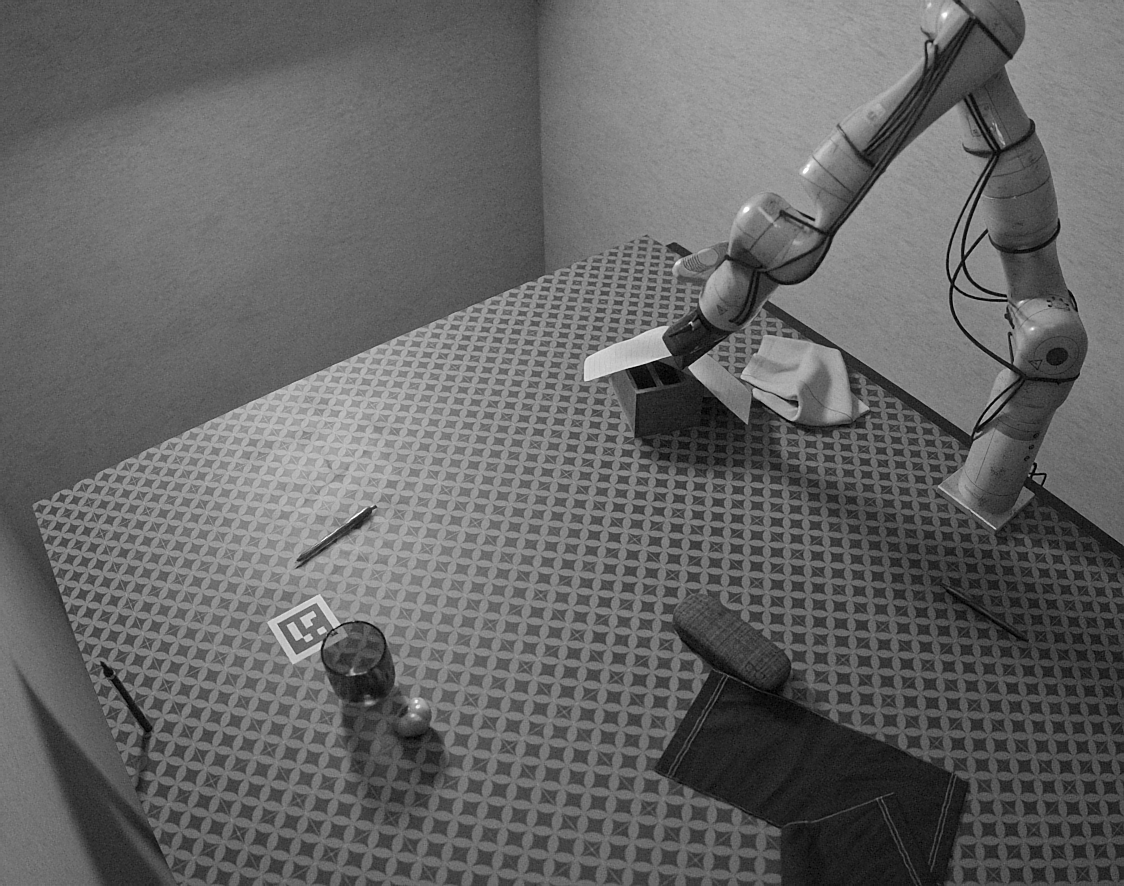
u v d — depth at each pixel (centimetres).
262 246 209.1
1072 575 115.1
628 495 128.0
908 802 92.3
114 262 185.4
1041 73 127.3
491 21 215.1
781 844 88.4
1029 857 86.3
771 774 95.8
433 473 131.5
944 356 170.3
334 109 201.5
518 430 138.1
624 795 94.7
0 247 165.4
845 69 158.0
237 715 101.5
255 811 92.4
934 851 87.7
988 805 91.4
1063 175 132.6
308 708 102.6
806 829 89.7
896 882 85.2
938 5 82.1
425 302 252.6
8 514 197.6
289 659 107.6
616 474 131.0
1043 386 106.5
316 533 123.0
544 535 122.7
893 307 175.5
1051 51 124.1
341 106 202.3
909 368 179.1
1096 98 121.7
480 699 103.9
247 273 210.3
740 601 114.0
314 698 103.6
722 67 182.2
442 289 254.1
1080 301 140.3
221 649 108.4
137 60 164.7
